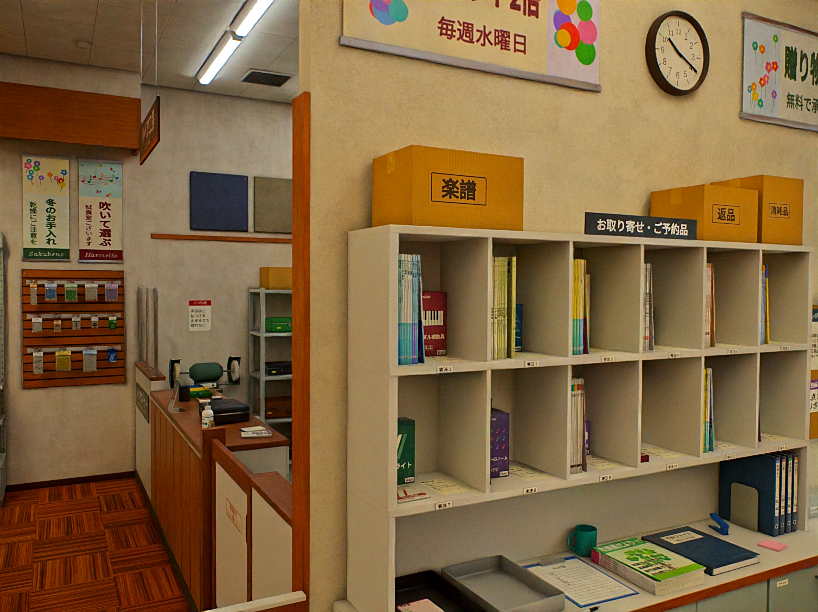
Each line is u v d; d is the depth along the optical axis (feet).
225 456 10.512
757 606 7.520
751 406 8.302
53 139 18.726
